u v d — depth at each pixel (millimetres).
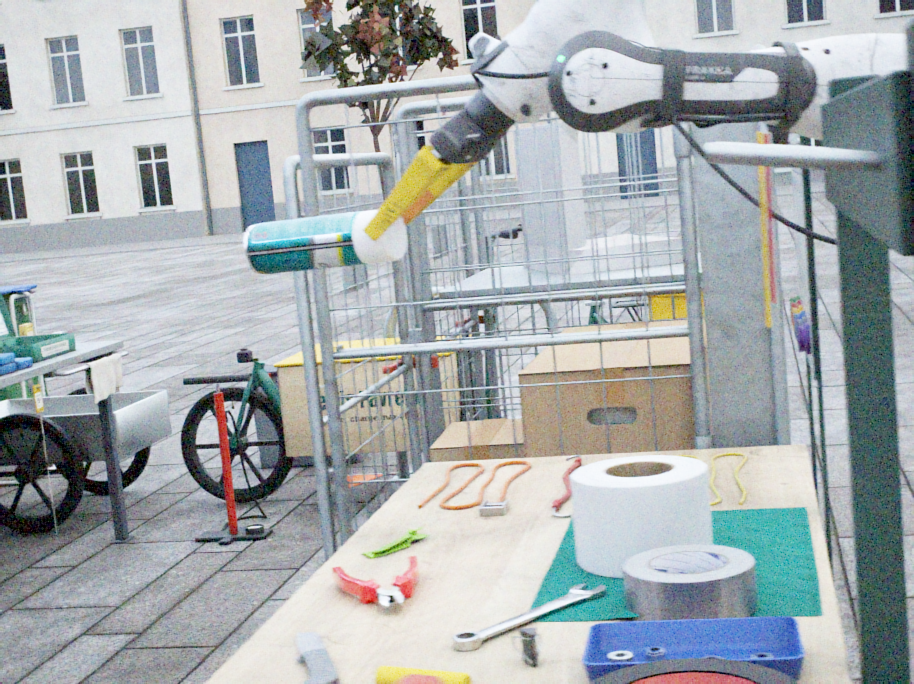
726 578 1370
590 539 1578
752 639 1303
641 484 1537
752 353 2252
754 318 2243
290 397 5525
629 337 2283
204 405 5906
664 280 3055
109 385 5184
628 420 2387
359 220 1617
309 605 1572
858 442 1197
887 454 1193
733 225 2227
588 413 2400
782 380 2240
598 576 1575
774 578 1509
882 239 687
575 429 2379
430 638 1423
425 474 2193
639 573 1409
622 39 1390
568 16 1472
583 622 1428
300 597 1606
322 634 1468
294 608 1566
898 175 606
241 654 1429
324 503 2428
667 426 2346
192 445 5952
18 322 6952
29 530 5768
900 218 608
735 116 1365
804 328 1748
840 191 983
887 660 1220
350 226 1617
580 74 1387
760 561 1572
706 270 2246
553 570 1614
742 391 2265
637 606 1403
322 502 2429
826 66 1364
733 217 2225
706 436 2279
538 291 3115
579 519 1595
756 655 1276
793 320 1938
